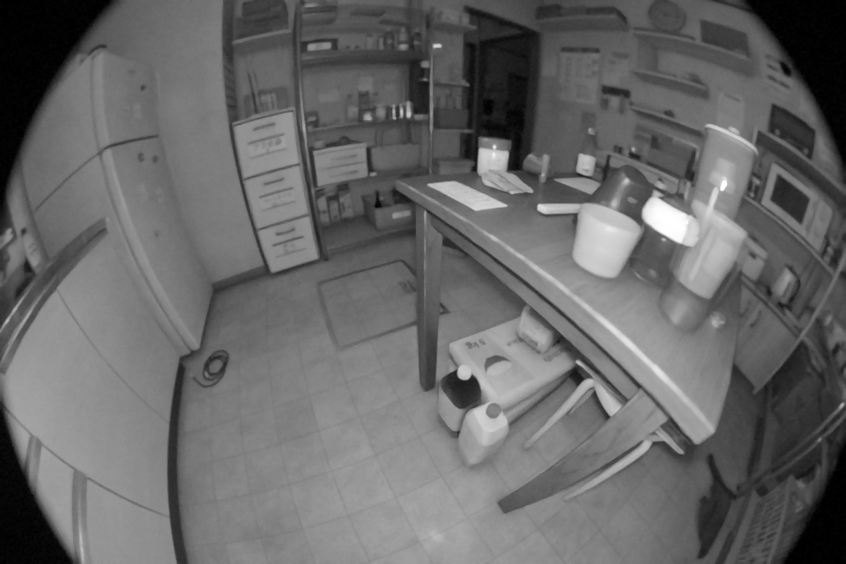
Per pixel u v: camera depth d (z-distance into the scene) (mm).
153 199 667
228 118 881
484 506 606
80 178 261
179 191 922
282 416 805
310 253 1516
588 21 963
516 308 1264
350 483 654
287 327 1145
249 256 1381
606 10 751
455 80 1521
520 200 411
